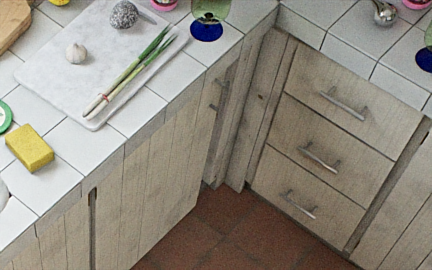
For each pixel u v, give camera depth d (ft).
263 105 7.711
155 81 6.035
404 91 6.174
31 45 6.202
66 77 6.000
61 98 5.901
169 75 6.065
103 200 6.422
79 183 5.611
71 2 6.429
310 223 8.371
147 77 6.007
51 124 5.828
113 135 5.783
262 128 7.962
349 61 6.354
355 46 6.217
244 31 6.287
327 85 6.836
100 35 6.210
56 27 6.296
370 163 7.114
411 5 6.360
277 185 8.324
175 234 8.809
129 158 6.284
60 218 5.973
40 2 6.427
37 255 6.082
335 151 7.329
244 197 9.058
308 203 8.157
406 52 6.179
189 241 8.766
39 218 5.465
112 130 5.805
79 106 5.865
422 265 7.572
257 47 7.156
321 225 8.258
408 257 7.633
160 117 5.988
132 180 6.646
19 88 5.992
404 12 6.382
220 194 9.076
